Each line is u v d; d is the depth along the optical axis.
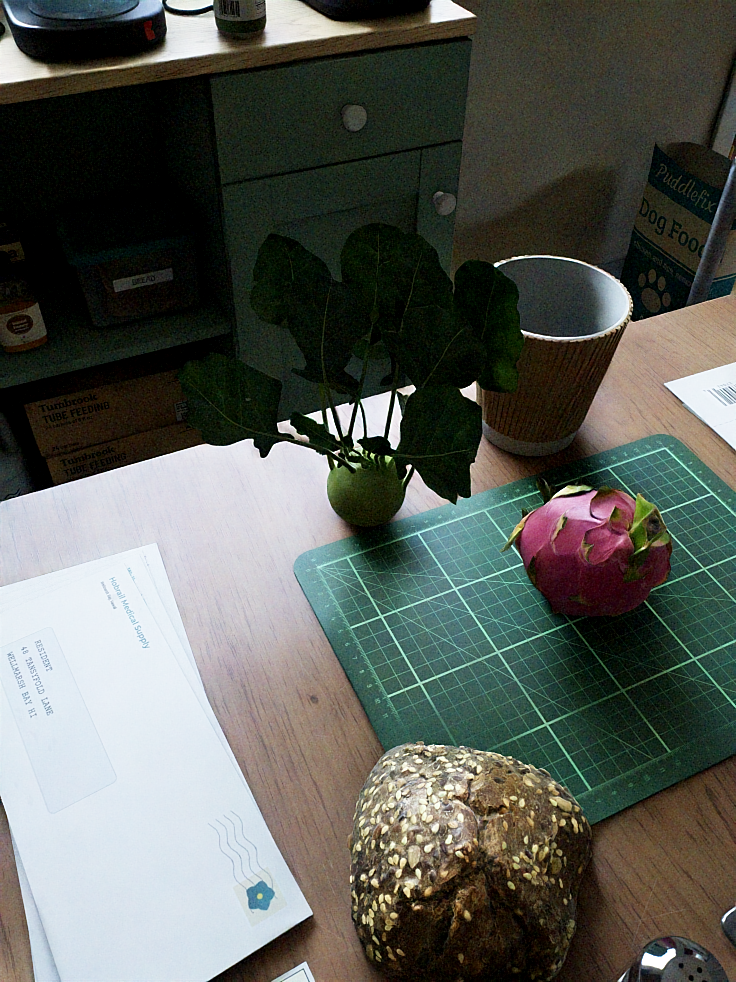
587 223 1.968
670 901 0.394
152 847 0.404
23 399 1.359
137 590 0.513
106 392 1.397
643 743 0.448
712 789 0.433
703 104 1.882
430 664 0.482
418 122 1.215
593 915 0.390
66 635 0.489
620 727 0.455
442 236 1.365
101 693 0.463
